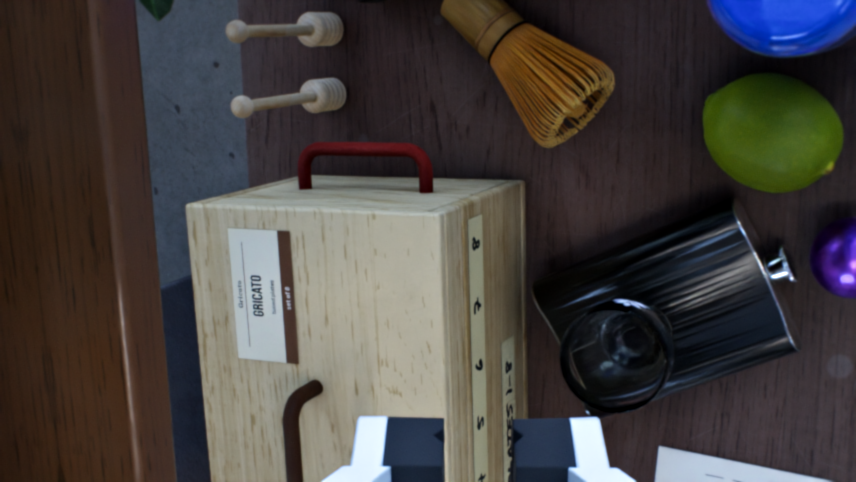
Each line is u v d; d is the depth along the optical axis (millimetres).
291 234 595
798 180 553
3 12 292
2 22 293
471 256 597
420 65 676
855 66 574
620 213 647
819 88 584
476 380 618
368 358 594
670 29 609
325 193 640
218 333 632
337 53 698
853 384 616
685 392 658
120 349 305
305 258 595
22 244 310
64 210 300
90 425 317
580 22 629
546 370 693
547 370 693
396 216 565
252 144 741
